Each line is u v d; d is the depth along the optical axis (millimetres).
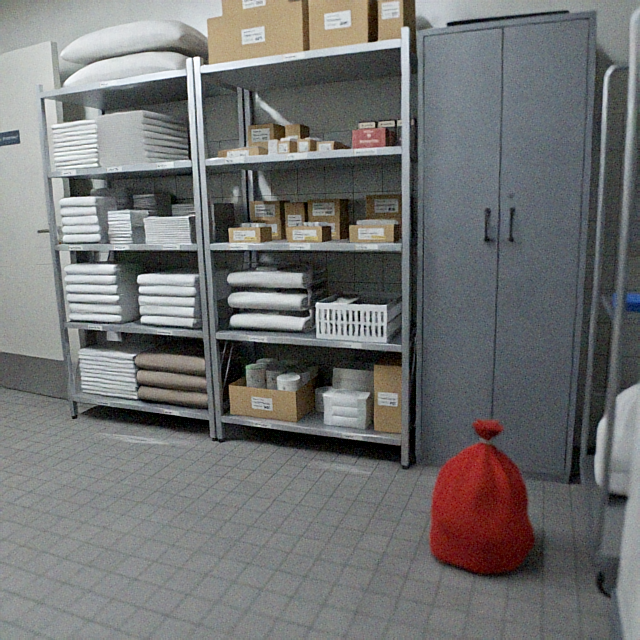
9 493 2280
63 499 2229
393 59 2281
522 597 1599
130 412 3209
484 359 2270
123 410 3244
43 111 2802
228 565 1794
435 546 1770
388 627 1504
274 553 1854
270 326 2612
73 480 2392
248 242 2557
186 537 1956
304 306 2588
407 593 1638
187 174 3038
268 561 1811
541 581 1665
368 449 2645
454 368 2323
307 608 1587
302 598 1630
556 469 2246
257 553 1858
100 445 2755
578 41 1928
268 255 3007
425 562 1783
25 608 1593
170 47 2615
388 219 2533
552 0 2290
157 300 2777
